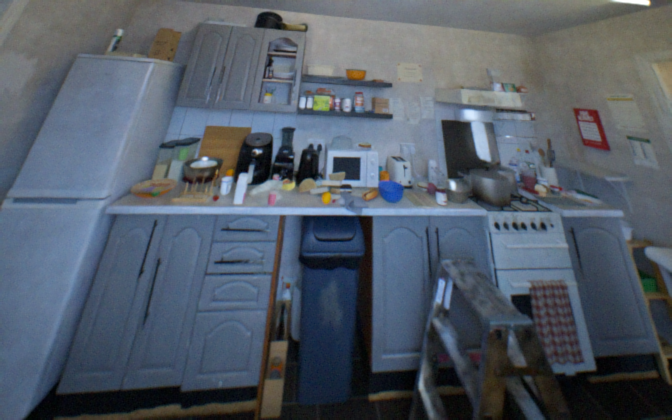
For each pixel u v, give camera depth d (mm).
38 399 1153
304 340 1337
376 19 2657
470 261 1323
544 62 2753
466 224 1606
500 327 951
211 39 2067
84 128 1521
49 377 1194
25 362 1150
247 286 1335
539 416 1048
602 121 2155
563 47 2560
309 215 1628
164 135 1952
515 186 1948
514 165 2237
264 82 2270
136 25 2317
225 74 1977
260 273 1433
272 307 1389
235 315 1284
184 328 1253
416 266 1486
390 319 1379
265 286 1344
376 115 2097
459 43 2738
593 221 1723
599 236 1693
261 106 1925
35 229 1322
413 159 2218
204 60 1996
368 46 2570
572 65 2453
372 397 1295
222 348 1234
